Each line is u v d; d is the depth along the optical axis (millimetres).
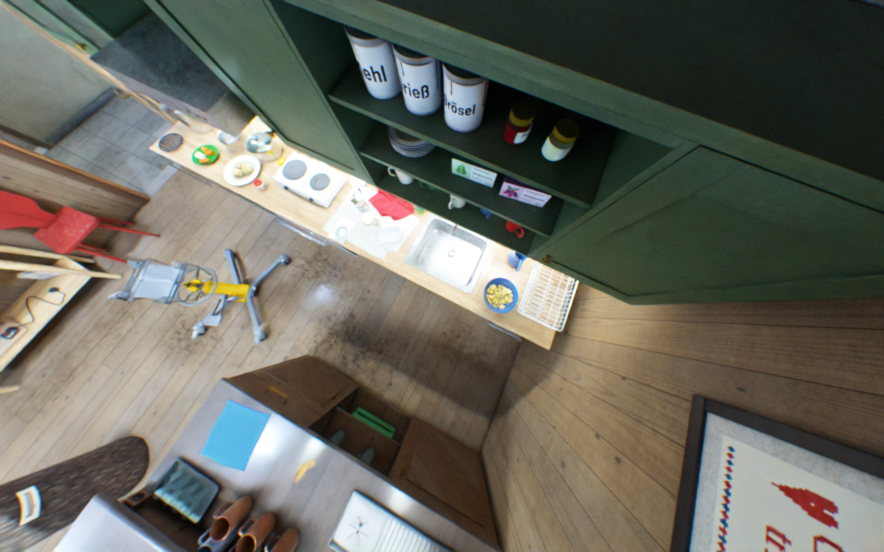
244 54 586
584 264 768
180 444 1185
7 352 1911
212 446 1182
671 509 603
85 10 794
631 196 420
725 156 296
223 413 1223
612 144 556
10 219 1804
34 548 1717
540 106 586
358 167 892
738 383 588
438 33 308
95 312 2203
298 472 1161
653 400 772
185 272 1587
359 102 577
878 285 357
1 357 1900
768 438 494
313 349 2148
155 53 832
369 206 1585
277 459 1175
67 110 2714
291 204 1577
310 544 1084
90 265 2331
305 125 792
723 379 621
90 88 2789
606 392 973
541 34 285
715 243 438
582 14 297
